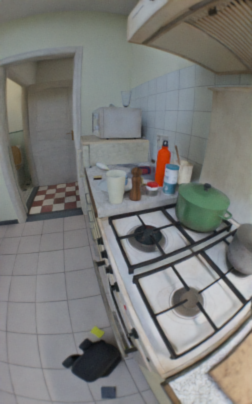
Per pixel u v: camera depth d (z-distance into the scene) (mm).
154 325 237
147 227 529
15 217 1636
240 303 238
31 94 1865
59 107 2186
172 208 688
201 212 443
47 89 1945
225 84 443
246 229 335
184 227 562
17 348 389
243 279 307
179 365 132
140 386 297
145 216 630
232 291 263
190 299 280
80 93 1272
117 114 1036
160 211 665
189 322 231
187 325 225
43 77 2249
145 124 1269
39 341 520
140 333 217
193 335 197
